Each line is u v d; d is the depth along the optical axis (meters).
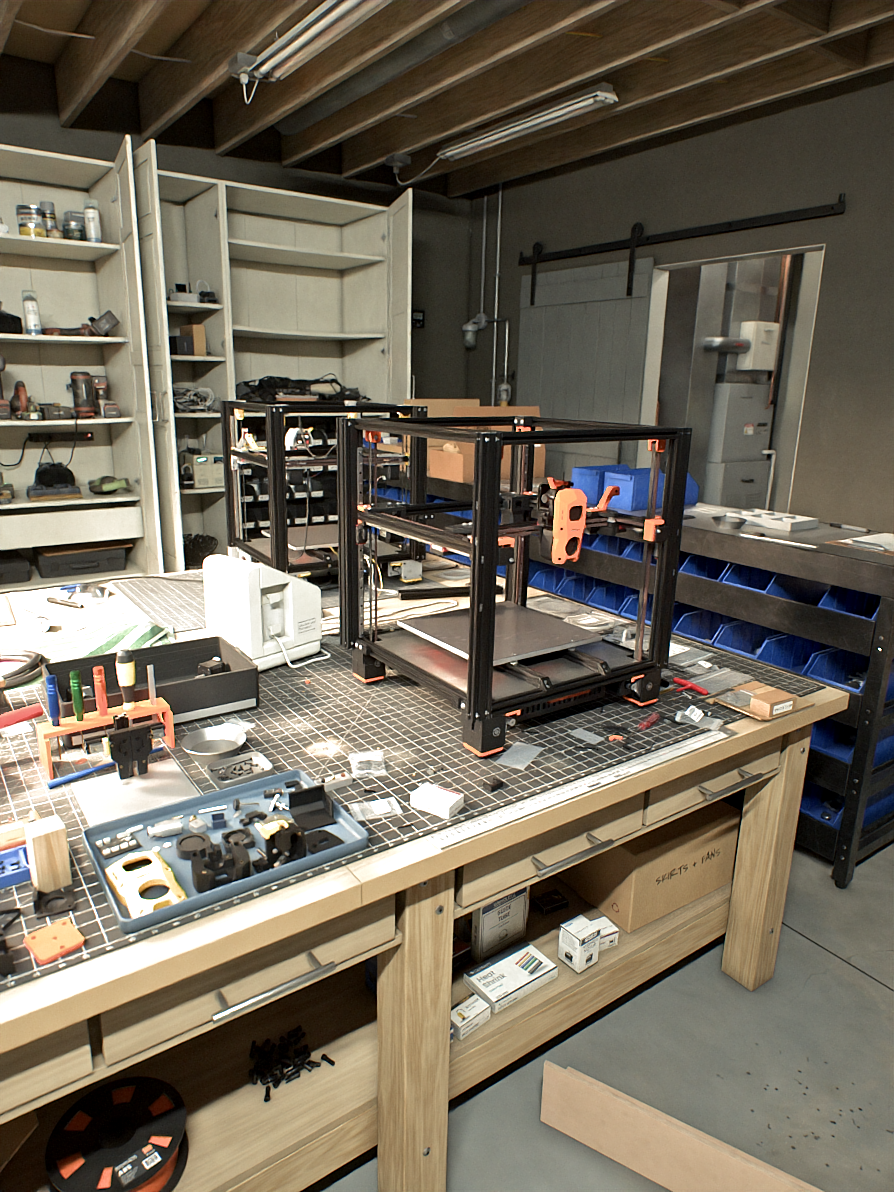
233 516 2.619
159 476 3.853
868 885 2.286
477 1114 1.548
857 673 2.477
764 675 1.800
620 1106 1.427
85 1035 0.911
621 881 1.744
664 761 1.380
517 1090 1.602
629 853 1.711
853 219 3.412
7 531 3.776
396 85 3.630
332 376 5.160
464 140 4.177
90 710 1.381
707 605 2.505
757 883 1.817
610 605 3.093
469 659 1.300
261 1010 1.516
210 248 4.162
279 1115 1.301
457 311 5.624
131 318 3.734
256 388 4.631
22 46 3.726
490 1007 1.499
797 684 1.750
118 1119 1.222
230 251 4.363
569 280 4.757
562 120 3.737
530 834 1.208
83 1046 0.912
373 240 4.675
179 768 1.298
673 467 1.468
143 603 2.268
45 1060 0.889
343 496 1.590
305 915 0.993
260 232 4.684
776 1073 1.654
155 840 1.110
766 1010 1.820
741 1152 1.470
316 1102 1.326
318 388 4.591
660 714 1.568
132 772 1.268
